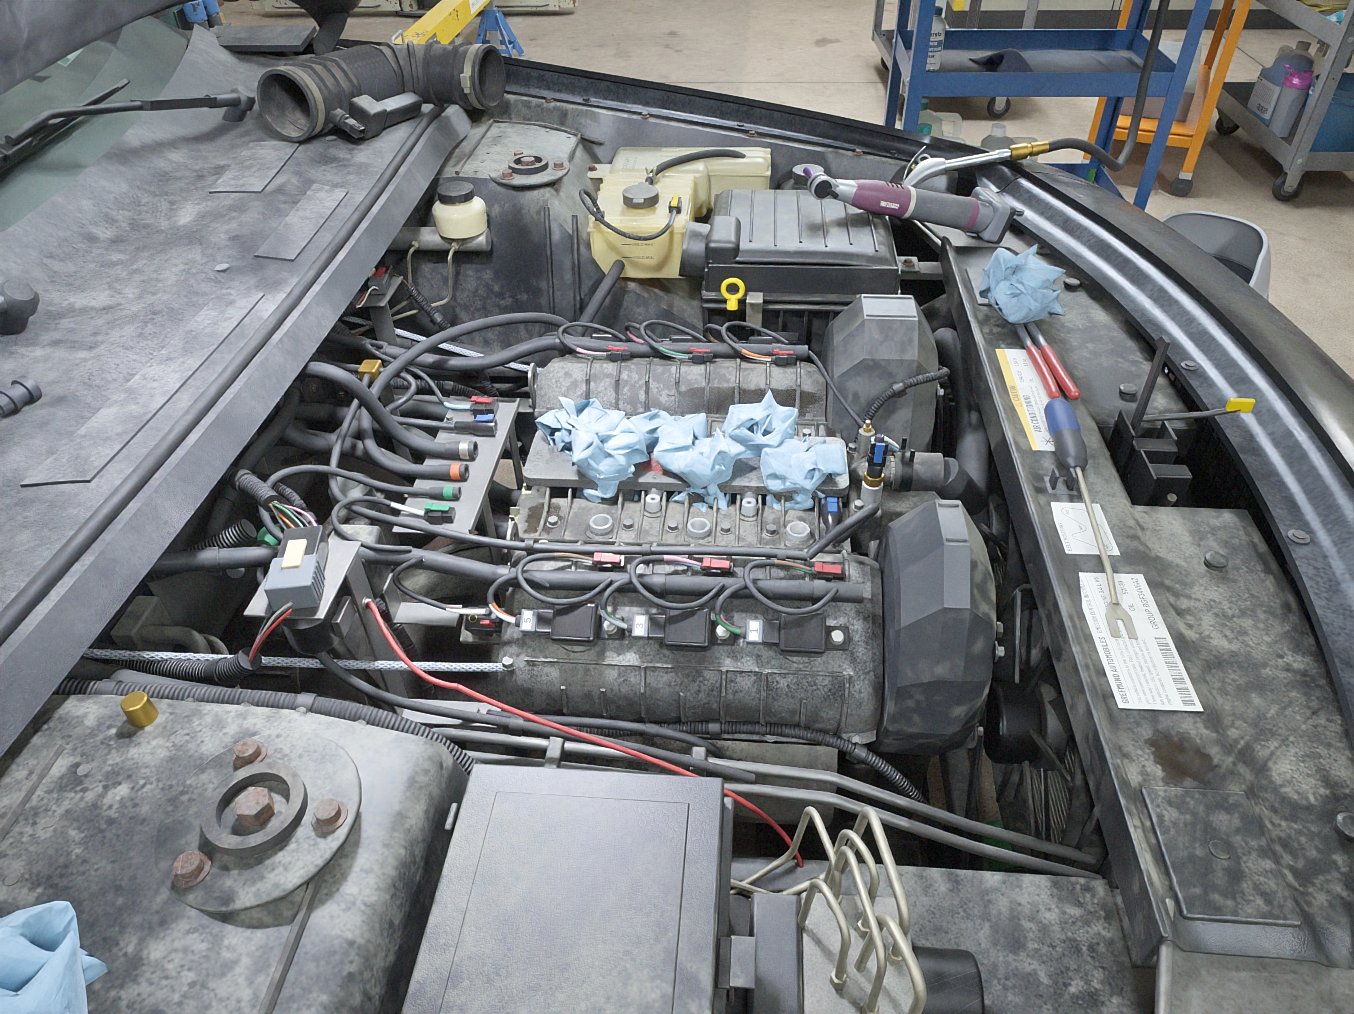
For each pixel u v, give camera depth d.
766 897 0.733
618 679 0.864
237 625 1.226
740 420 1.003
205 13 2.976
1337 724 0.737
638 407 1.158
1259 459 0.952
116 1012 0.485
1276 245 3.065
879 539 1.017
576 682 0.867
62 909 0.483
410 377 1.112
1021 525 0.927
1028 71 2.634
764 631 0.838
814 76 4.585
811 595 0.852
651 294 1.419
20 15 0.642
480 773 0.628
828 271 1.252
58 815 0.569
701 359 1.163
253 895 0.531
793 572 0.885
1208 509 0.933
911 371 1.084
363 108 1.271
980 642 0.802
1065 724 0.975
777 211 1.351
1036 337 1.161
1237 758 0.710
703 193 1.492
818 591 0.849
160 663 0.778
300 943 0.528
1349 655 0.759
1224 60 3.074
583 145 1.531
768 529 0.976
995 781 1.153
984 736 1.060
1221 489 1.318
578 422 1.043
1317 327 2.663
